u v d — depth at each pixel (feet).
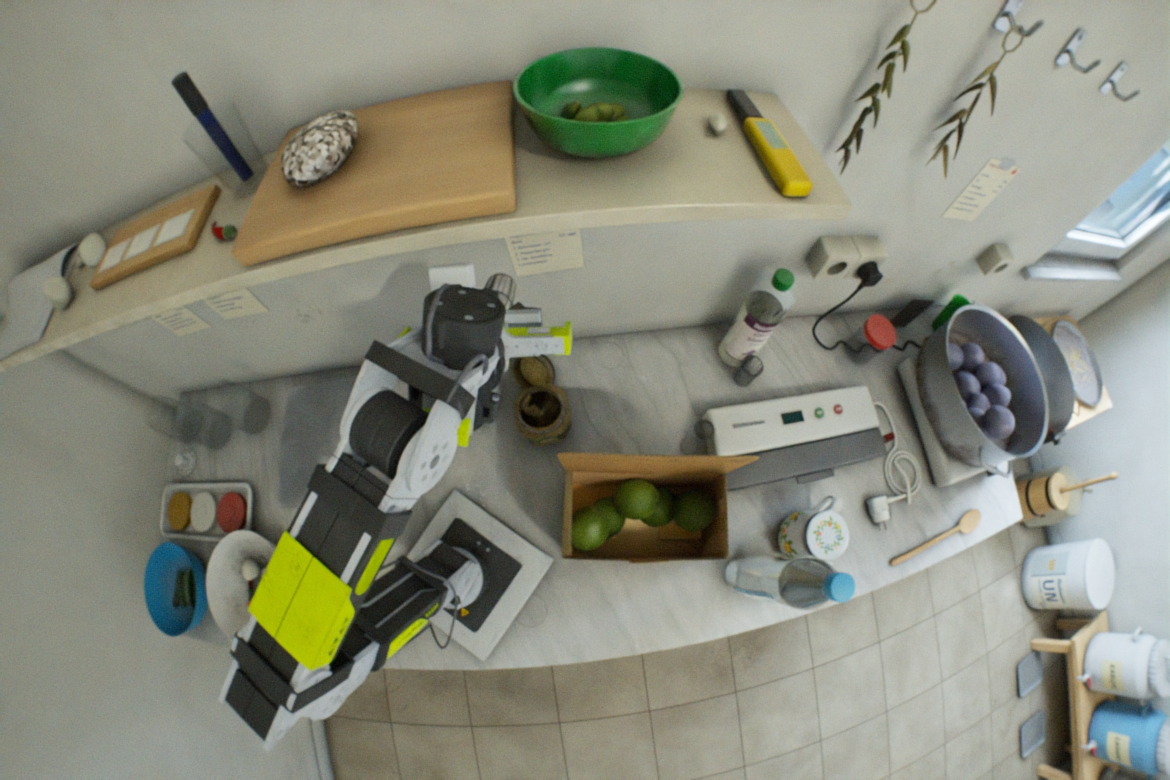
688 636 1.984
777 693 3.966
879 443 2.215
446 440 0.916
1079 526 3.802
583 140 0.841
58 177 0.729
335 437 2.417
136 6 0.469
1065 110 1.000
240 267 0.875
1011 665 3.654
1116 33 0.582
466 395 0.888
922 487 2.278
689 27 0.971
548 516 2.258
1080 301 3.184
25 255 0.892
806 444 2.225
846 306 2.747
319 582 0.735
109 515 1.858
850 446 2.212
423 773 3.511
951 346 2.236
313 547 0.773
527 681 4.098
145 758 1.326
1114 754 1.716
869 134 1.340
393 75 0.987
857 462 2.198
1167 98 0.704
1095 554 3.101
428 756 3.620
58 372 1.550
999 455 1.804
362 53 0.893
